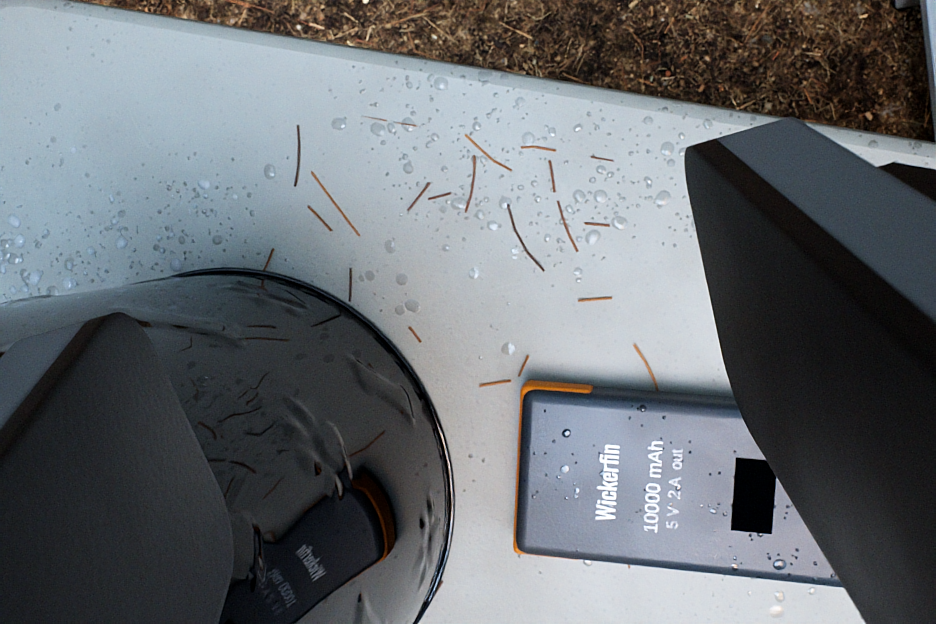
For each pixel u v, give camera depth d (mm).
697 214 66
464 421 432
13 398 55
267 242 441
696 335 410
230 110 438
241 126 438
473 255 424
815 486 54
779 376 55
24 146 458
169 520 64
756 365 61
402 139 425
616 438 396
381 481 345
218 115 440
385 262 432
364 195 431
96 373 60
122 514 58
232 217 443
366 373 384
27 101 456
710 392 411
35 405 53
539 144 415
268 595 244
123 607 55
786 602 414
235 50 435
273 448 284
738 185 53
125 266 455
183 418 71
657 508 395
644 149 407
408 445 386
